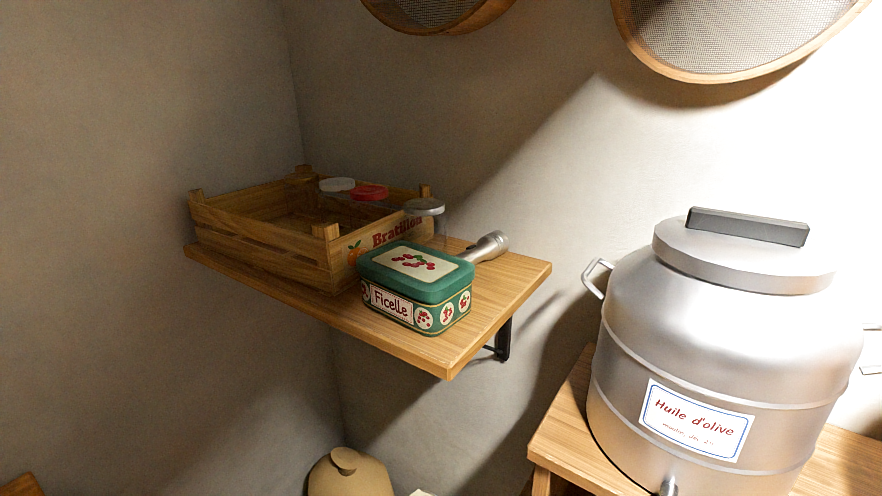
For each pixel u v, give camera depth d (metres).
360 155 0.885
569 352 0.751
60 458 0.719
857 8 0.369
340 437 1.368
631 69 0.542
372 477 1.106
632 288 0.429
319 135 0.938
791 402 0.354
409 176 0.826
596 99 0.579
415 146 0.791
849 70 0.430
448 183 0.776
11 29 0.558
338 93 0.859
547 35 0.587
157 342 0.810
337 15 0.790
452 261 0.548
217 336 0.914
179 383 0.866
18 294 0.625
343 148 0.907
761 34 0.414
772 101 0.473
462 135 0.723
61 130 0.623
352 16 0.771
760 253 0.374
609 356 0.463
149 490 0.865
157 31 0.695
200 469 0.955
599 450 0.502
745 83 0.481
